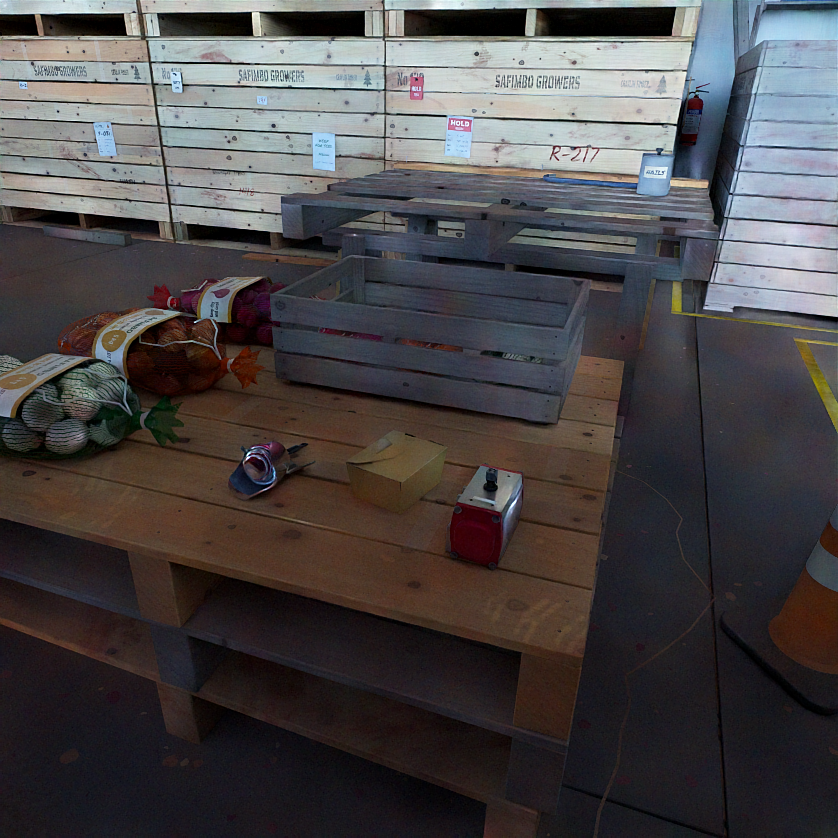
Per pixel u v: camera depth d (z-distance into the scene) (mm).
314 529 961
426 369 1288
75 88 4450
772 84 3034
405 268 1628
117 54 4244
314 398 1368
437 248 2003
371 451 1038
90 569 1090
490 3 3389
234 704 1033
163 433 1113
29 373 1106
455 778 928
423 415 1309
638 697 1237
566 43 3375
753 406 2424
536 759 848
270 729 1156
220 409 1311
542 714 814
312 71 3878
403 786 1068
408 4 3520
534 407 1248
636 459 2049
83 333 1377
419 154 3856
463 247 1974
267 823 1009
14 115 4707
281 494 1041
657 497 1857
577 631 791
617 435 1566
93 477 1083
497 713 856
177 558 907
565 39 3342
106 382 1130
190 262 4187
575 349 1383
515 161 3693
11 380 1081
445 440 1217
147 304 3368
